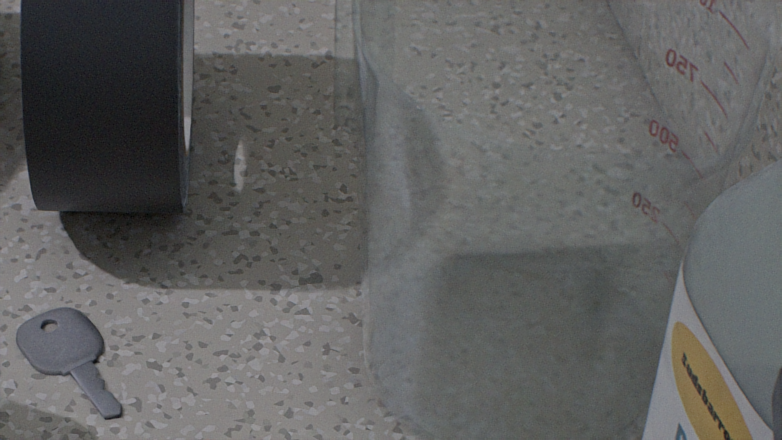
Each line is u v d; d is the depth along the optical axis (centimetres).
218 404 72.0
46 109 70.0
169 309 74.8
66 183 72.3
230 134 80.4
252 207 77.9
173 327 74.3
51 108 70.0
